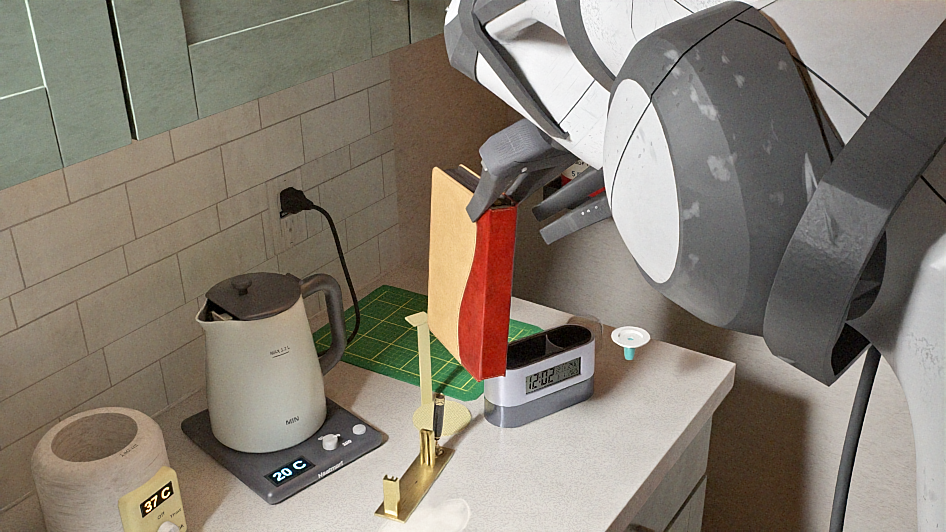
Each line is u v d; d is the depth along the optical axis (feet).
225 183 4.201
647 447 3.939
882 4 0.939
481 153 2.831
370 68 4.829
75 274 3.672
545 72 2.175
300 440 3.870
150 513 3.279
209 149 4.078
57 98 2.269
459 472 3.817
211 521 3.588
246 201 4.333
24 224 3.443
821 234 0.859
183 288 4.145
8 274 3.438
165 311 4.091
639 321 6.116
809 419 5.705
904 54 0.904
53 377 3.702
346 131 4.792
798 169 0.875
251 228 4.401
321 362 4.125
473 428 4.072
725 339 5.814
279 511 3.631
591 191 3.519
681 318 5.931
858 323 0.973
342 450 3.845
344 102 4.727
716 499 6.326
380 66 4.891
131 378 4.025
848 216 0.845
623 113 1.004
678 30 0.974
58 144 2.303
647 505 4.127
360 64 4.758
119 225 3.787
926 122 0.856
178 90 2.558
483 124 5.863
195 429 3.987
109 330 3.870
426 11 3.371
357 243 5.085
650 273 1.051
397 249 5.403
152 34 2.447
